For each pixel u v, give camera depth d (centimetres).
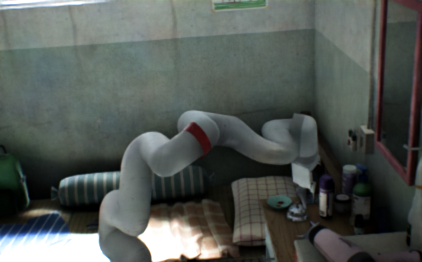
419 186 135.6
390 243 143.7
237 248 248.8
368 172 213.5
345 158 245.9
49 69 290.3
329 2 253.8
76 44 286.3
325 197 200.4
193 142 138.0
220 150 309.9
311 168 163.8
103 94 296.1
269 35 288.5
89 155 308.0
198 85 296.4
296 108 303.0
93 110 299.0
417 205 136.9
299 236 191.7
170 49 289.1
